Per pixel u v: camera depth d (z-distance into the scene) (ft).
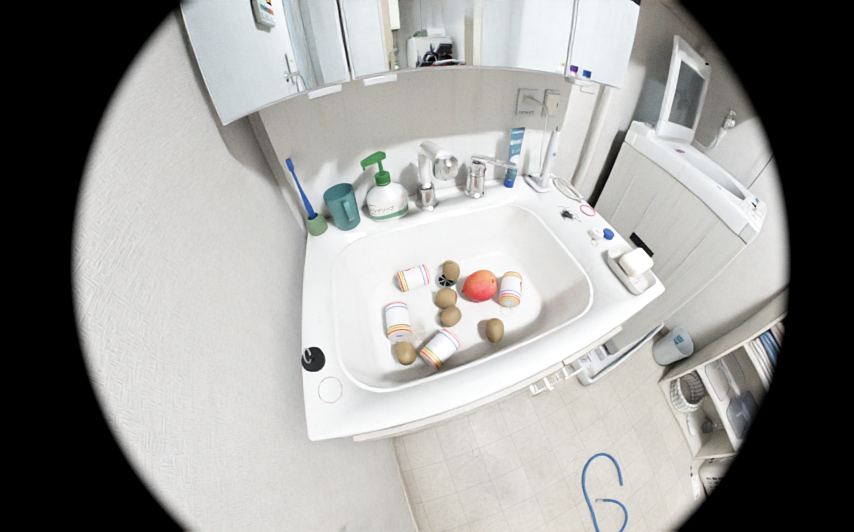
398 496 1.877
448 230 1.771
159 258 0.433
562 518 1.742
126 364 0.240
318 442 1.056
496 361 1.017
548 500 1.964
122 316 0.265
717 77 1.066
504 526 1.820
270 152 1.329
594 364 3.095
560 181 1.983
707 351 1.978
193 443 0.347
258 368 0.832
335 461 1.124
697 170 1.260
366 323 1.610
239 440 0.534
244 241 0.981
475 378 0.974
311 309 1.242
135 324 0.302
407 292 1.830
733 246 1.003
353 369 1.094
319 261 1.478
